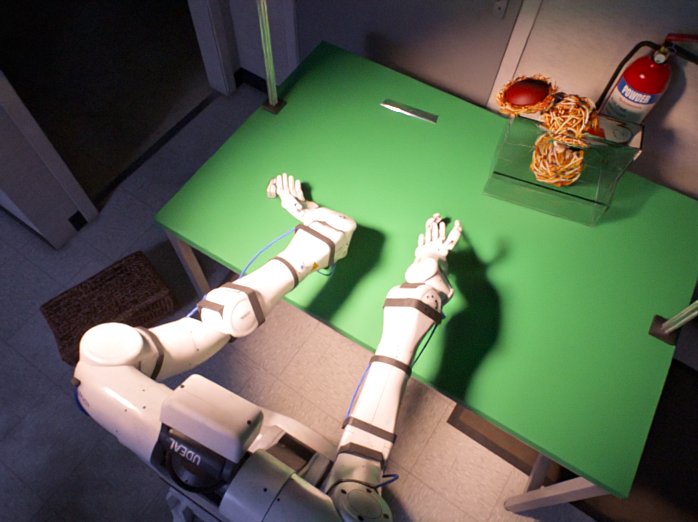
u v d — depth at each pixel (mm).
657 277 1388
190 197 1502
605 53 1603
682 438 1965
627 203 1504
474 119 1658
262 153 1583
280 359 2110
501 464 1922
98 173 2561
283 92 1709
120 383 785
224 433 673
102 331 850
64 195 2224
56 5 3183
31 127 1912
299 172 1549
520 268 1398
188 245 1620
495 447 1947
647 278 1386
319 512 705
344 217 1295
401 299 1095
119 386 781
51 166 2076
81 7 3176
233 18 2532
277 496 709
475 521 1830
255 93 2835
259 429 729
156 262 2322
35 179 2058
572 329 1314
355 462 902
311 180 1535
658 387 1244
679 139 1666
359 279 1378
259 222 1462
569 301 1352
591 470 1152
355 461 905
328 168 1557
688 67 1494
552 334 1307
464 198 1508
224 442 677
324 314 1328
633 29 1506
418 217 1475
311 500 715
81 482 1881
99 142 2657
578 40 1623
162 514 1832
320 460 1505
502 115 2009
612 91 1562
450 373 1256
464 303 1346
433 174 1550
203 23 2463
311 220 1237
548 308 1342
